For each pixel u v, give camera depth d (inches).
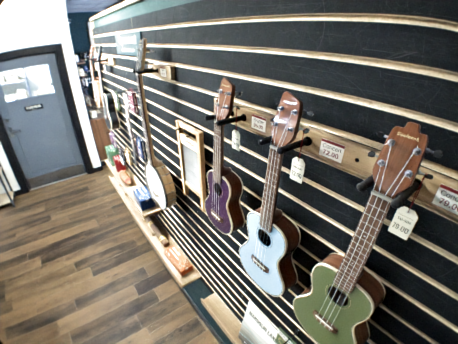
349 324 20.46
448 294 16.45
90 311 80.26
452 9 11.37
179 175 53.20
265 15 22.51
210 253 52.90
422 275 18.48
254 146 29.98
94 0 161.24
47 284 88.16
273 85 24.63
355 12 16.20
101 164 174.01
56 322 75.17
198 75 35.01
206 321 76.17
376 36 15.71
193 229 57.08
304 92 22.01
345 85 18.77
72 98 138.80
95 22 76.59
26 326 71.81
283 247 25.01
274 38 22.63
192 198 51.33
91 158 161.51
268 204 24.55
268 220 25.48
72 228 117.06
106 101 72.25
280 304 36.54
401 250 18.97
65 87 133.96
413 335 19.71
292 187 26.98
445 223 15.68
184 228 61.86
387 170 15.15
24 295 82.51
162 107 50.51
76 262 98.90
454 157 14.20
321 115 21.37
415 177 14.28
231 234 42.19
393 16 14.79
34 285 87.04
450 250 15.77
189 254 65.58
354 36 16.90
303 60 21.00
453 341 16.32
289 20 20.72
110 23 61.08
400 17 14.47
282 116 21.22
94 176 161.73
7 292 82.26
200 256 58.79
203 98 35.85
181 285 59.97
